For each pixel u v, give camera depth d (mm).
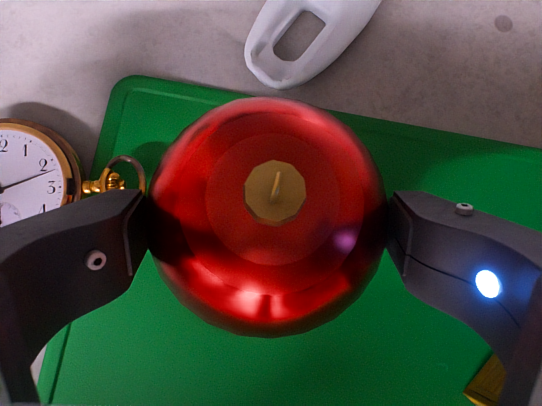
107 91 170
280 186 89
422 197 117
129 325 155
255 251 94
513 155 173
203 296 103
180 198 100
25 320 86
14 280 82
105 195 115
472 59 181
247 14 179
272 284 96
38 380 150
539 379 56
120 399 150
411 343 159
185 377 153
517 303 84
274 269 95
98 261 97
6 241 86
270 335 111
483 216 103
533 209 170
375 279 162
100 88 170
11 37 172
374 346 158
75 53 172
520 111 179
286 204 88
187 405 151
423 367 158
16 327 58
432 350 159
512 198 170
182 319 156
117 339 154
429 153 171
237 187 94
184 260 101
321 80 176
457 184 170
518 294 84
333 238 97
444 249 99
